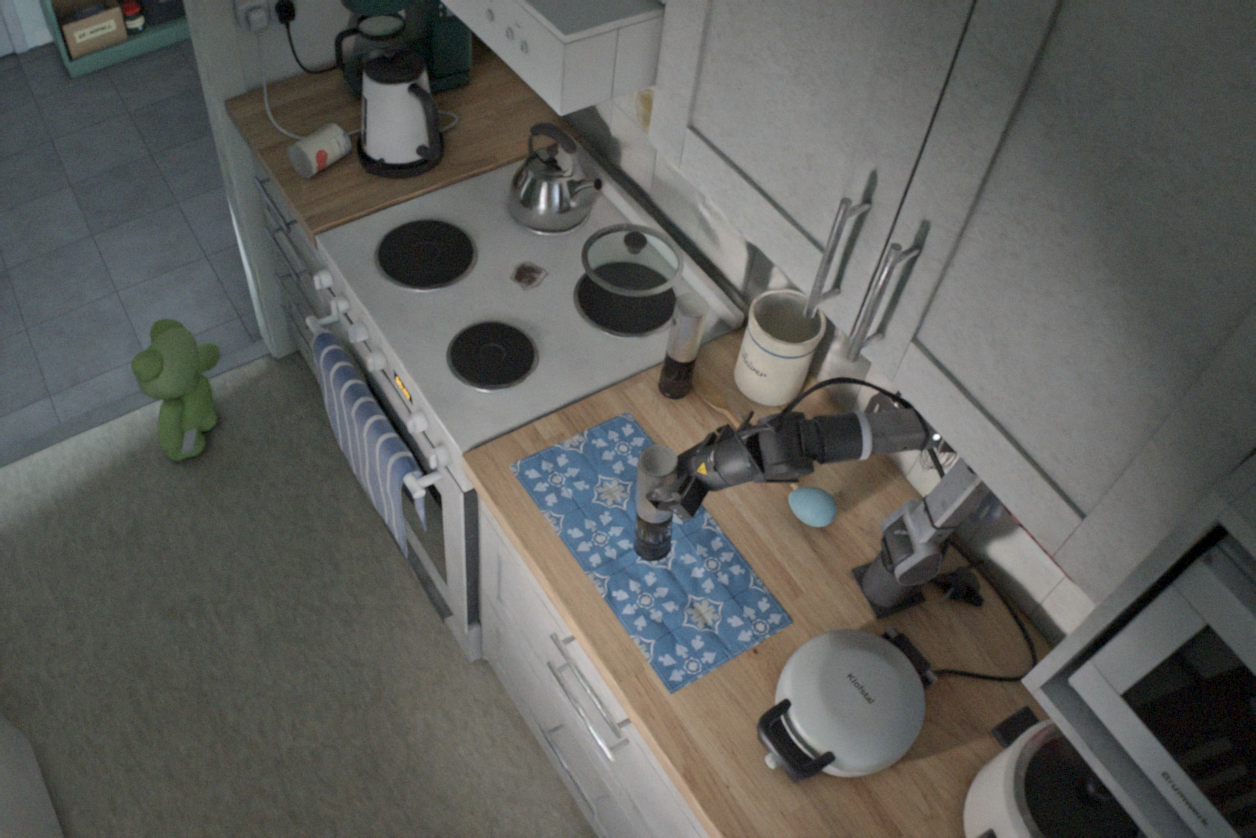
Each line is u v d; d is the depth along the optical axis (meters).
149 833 2.184
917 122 0.912
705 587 1.544
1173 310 0.750
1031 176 0.828
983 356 0.972
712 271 1.954
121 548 2.610
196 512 2.676
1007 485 0.999
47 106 3.725
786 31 1.028
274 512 2.677
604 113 2.043
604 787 1.886
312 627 2.488
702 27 1.137
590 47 1.179
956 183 0.901
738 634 1.499
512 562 1.812
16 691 2.373
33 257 3.238
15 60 3.923
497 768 2.285
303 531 2.645
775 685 1.452
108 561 2.588
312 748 2.310
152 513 2.673
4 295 3.140
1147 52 0.678
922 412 1.078
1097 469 0.889
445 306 1.886
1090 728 0.934
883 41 0.915
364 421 1.928
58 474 2.743
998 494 1.017
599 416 1.732
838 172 1.054
